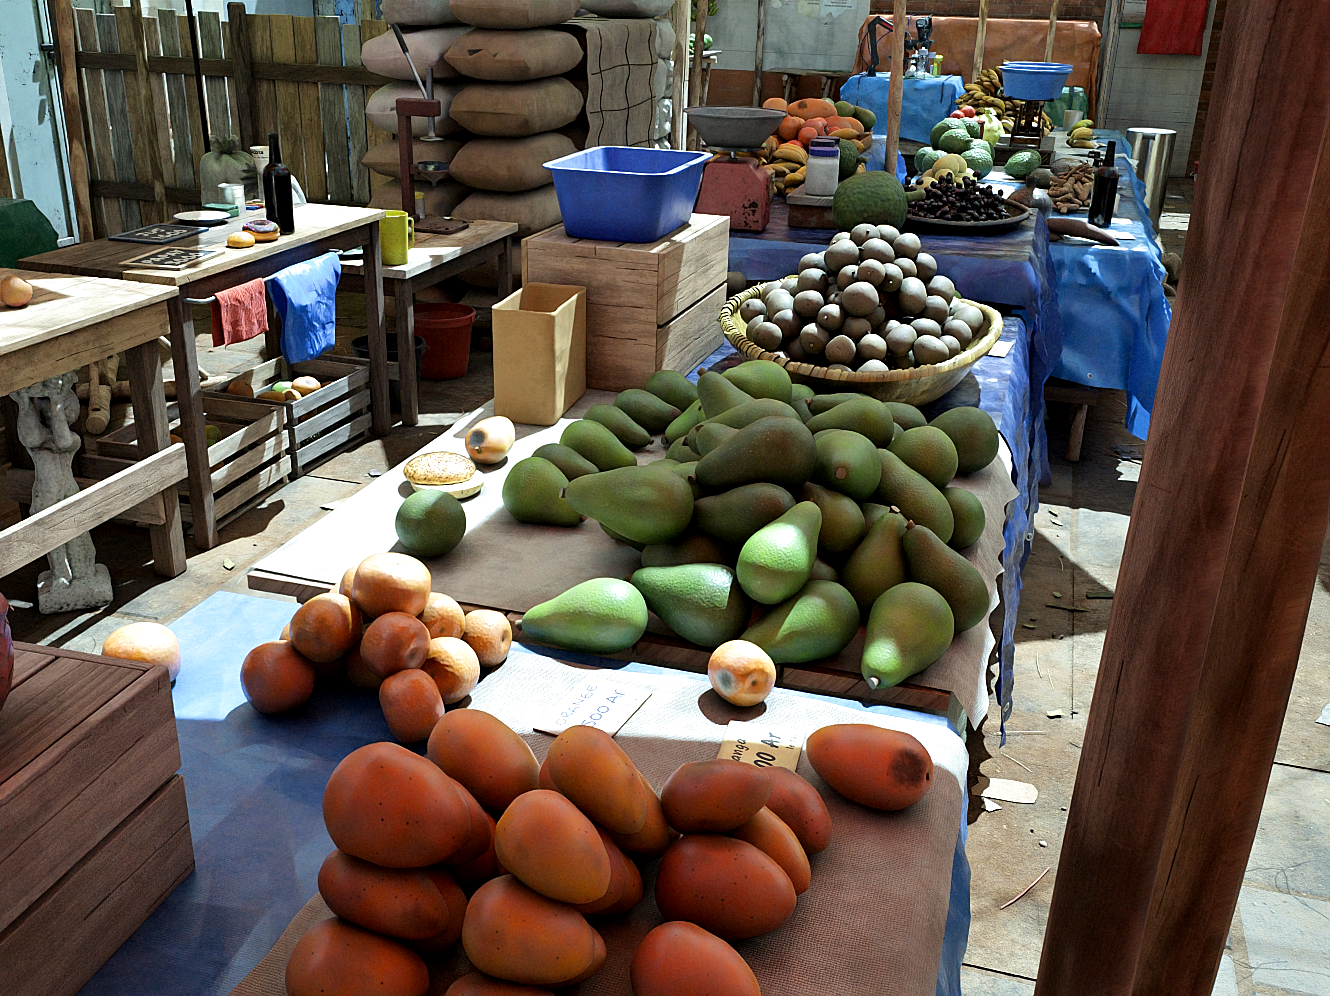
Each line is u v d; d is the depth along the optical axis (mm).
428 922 950
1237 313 493
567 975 921
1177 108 10767
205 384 4705
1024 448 2892
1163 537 532
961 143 5227
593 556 1725
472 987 912
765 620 1449
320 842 1149
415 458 1935
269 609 1558
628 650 1520
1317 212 574
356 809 930
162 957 1012
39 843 911
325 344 3716
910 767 1188
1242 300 491
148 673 1024
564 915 928
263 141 6510
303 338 3596
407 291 4309
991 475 2052
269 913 1062
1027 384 2704
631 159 2605
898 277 2339
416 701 1263
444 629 1390
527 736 1311
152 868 1048
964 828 1335
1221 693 637
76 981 971
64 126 6915
